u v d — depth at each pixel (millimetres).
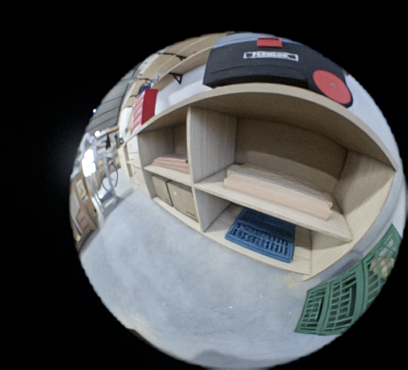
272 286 515
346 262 533
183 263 594
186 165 598
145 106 414
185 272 543
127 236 603
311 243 675
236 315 352
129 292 225
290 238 665
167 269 522
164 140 855
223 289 493
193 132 361
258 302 427
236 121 615
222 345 147
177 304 341
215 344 148
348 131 146
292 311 337
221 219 850
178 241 733
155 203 1067
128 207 914
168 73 277
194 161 441
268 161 697
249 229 779
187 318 279
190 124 326
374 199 149
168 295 371
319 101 108
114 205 864
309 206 355
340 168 456
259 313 362
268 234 707
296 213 374
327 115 145
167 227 823
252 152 712
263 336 209
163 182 753
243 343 169
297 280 529
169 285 432
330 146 430
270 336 201
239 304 416
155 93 397
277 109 274
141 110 412
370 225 154
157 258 564
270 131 577
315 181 602
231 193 449
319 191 483
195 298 411
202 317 312
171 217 931
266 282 542
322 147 466
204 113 355
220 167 666
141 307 190
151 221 836
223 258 679
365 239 475
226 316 342
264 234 726
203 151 469
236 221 786
